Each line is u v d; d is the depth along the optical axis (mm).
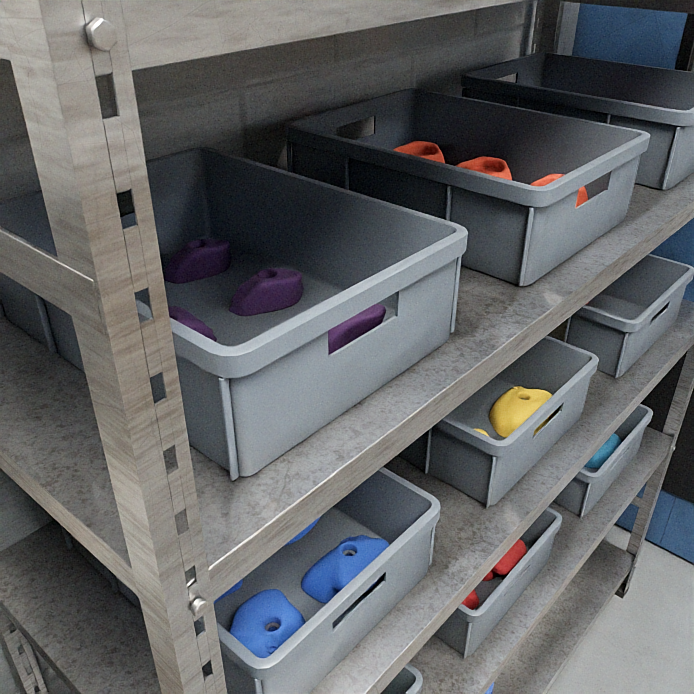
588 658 1810
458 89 1398
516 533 987
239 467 543
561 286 824
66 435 594
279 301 760
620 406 1212
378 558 778
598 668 1786
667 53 1556
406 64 1250
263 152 1072
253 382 510
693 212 1080
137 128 313
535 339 776
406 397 641
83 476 552
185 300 783
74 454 574
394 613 860
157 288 353
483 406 1202
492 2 488
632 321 1215
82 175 301
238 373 487
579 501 1456
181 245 900
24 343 716
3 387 652
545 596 1305
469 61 1392
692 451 1902
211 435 548
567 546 1406
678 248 1713
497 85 1195
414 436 638
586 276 846
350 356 593
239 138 1027
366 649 819
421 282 637
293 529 540
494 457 952
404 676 1063
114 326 342
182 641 477
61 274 348
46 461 567
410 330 653
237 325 738
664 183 1080
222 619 847
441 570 915
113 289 334
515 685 1597
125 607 866
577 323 1289
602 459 1579
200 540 452
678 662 1801
